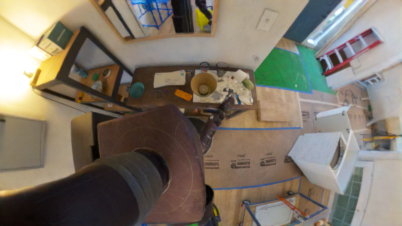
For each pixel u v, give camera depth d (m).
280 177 1.302
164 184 0.106
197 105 0.714
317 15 1.023
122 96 1.047
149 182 0.076
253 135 1.447
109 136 0.127
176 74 0.753
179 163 0.121
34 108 0.282
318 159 0.820
